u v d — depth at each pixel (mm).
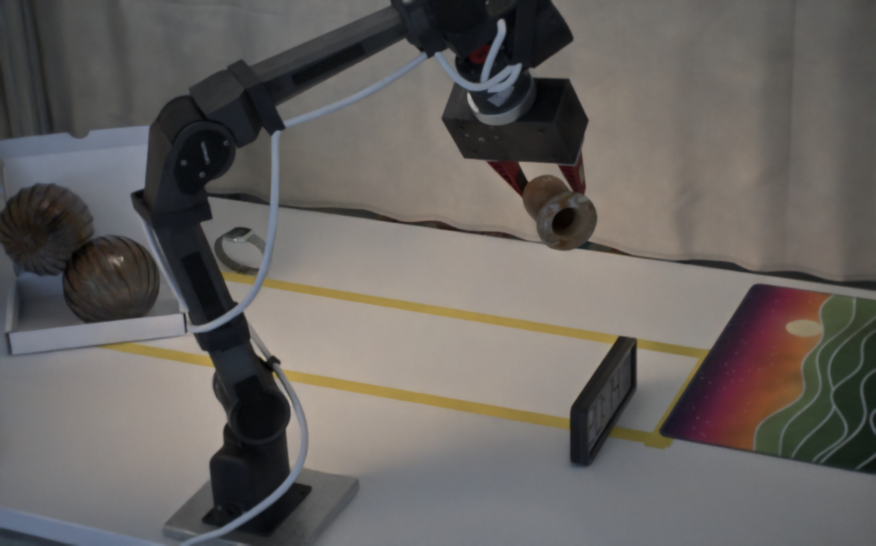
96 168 2319
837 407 1990
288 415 1770
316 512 1824
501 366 2114
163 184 1636
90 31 2597
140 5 2541
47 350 2196
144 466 1946
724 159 2280
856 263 2265
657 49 2240
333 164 2532
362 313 2255
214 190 2627
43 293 2329
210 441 1988
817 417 1973
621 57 2273
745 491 1848
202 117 1630
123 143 2318
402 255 2406
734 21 2194
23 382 2131
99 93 2637
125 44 2575
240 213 2558
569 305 2249
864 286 2373
